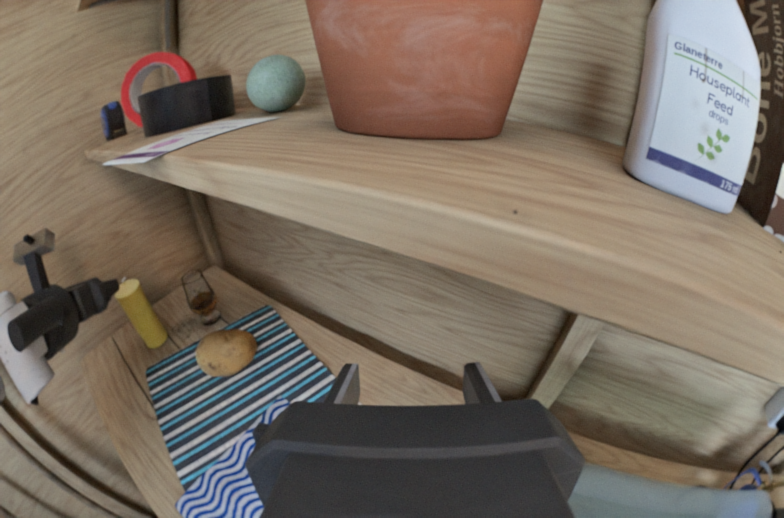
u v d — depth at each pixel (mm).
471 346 448
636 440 369
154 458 305
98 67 310
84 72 285
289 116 222
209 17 358
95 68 305
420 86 111
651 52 78
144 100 209
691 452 315
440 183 79
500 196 73
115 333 492
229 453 340
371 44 101
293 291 635
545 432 80
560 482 80
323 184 81
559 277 60
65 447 355
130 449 303
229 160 105
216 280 672
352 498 63
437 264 76
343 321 591
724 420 258
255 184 97
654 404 323
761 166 84
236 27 348
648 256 52
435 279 416
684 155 84
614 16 162
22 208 253
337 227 87
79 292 272
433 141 127
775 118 60
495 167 96
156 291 621
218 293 632
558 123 242
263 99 229
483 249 67
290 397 432
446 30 94
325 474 70
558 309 341
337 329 620
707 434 285
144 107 214
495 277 69
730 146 70
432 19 91
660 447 348
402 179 81
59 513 233
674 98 76
